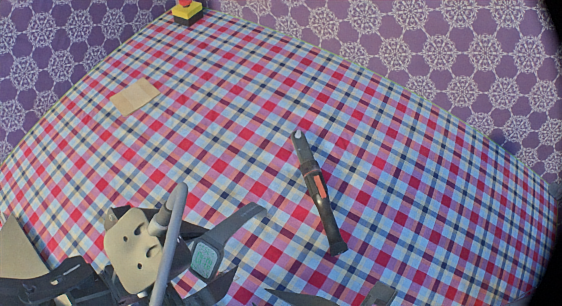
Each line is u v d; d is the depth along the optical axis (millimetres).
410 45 586
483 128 583
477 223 471
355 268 456
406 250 464
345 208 522
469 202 501
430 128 614
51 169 585
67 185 562
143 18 841
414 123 624
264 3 761
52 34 590
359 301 421
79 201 541
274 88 691
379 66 690
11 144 606
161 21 881
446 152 575
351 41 689
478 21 422
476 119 584
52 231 500
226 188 555
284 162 582
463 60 512
